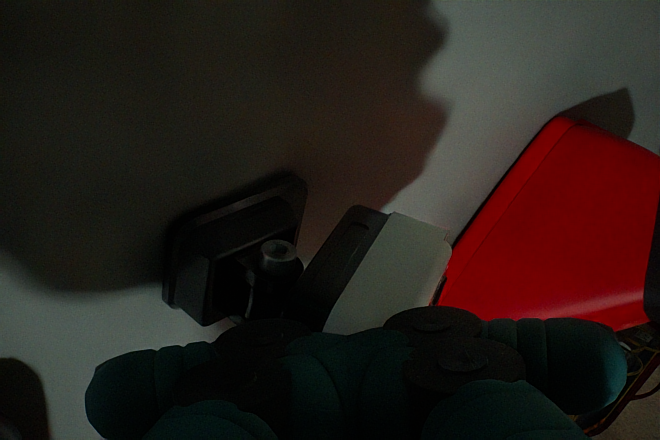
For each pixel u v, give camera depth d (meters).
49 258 0.177
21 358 0.189
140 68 0.165
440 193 0.295
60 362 0.199
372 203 0.264
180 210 0.199
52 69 0.150
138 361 0.135
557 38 0.290
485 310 0.318
